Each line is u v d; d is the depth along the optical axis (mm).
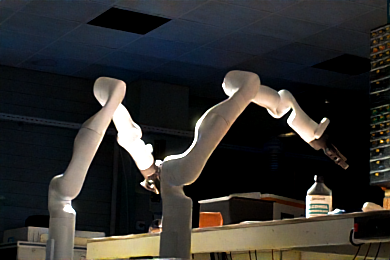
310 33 8544
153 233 3609
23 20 8482
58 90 10294
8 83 10035
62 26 8615
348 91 10594
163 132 10275
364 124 12253
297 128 3516
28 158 10026
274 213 6339
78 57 9642
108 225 10357
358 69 9649
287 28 8423
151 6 7974
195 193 10699
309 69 9762
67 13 8244
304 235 2882
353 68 9619
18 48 9397
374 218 2585
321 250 3144
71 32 8796
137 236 3705
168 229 2947
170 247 2931
